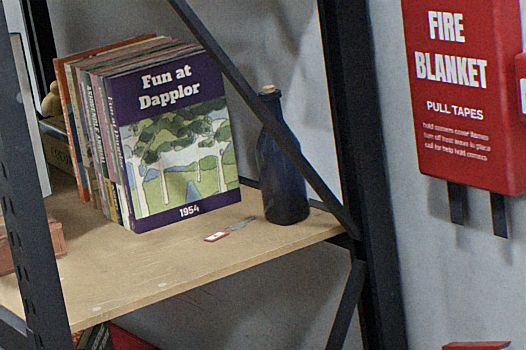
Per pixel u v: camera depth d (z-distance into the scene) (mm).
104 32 2766
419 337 2096
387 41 1941
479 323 1954
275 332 2502
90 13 2799
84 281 2021
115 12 2693
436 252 1990
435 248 1989
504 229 1808
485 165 1775
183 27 2461
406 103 1945
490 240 1875
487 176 1778
